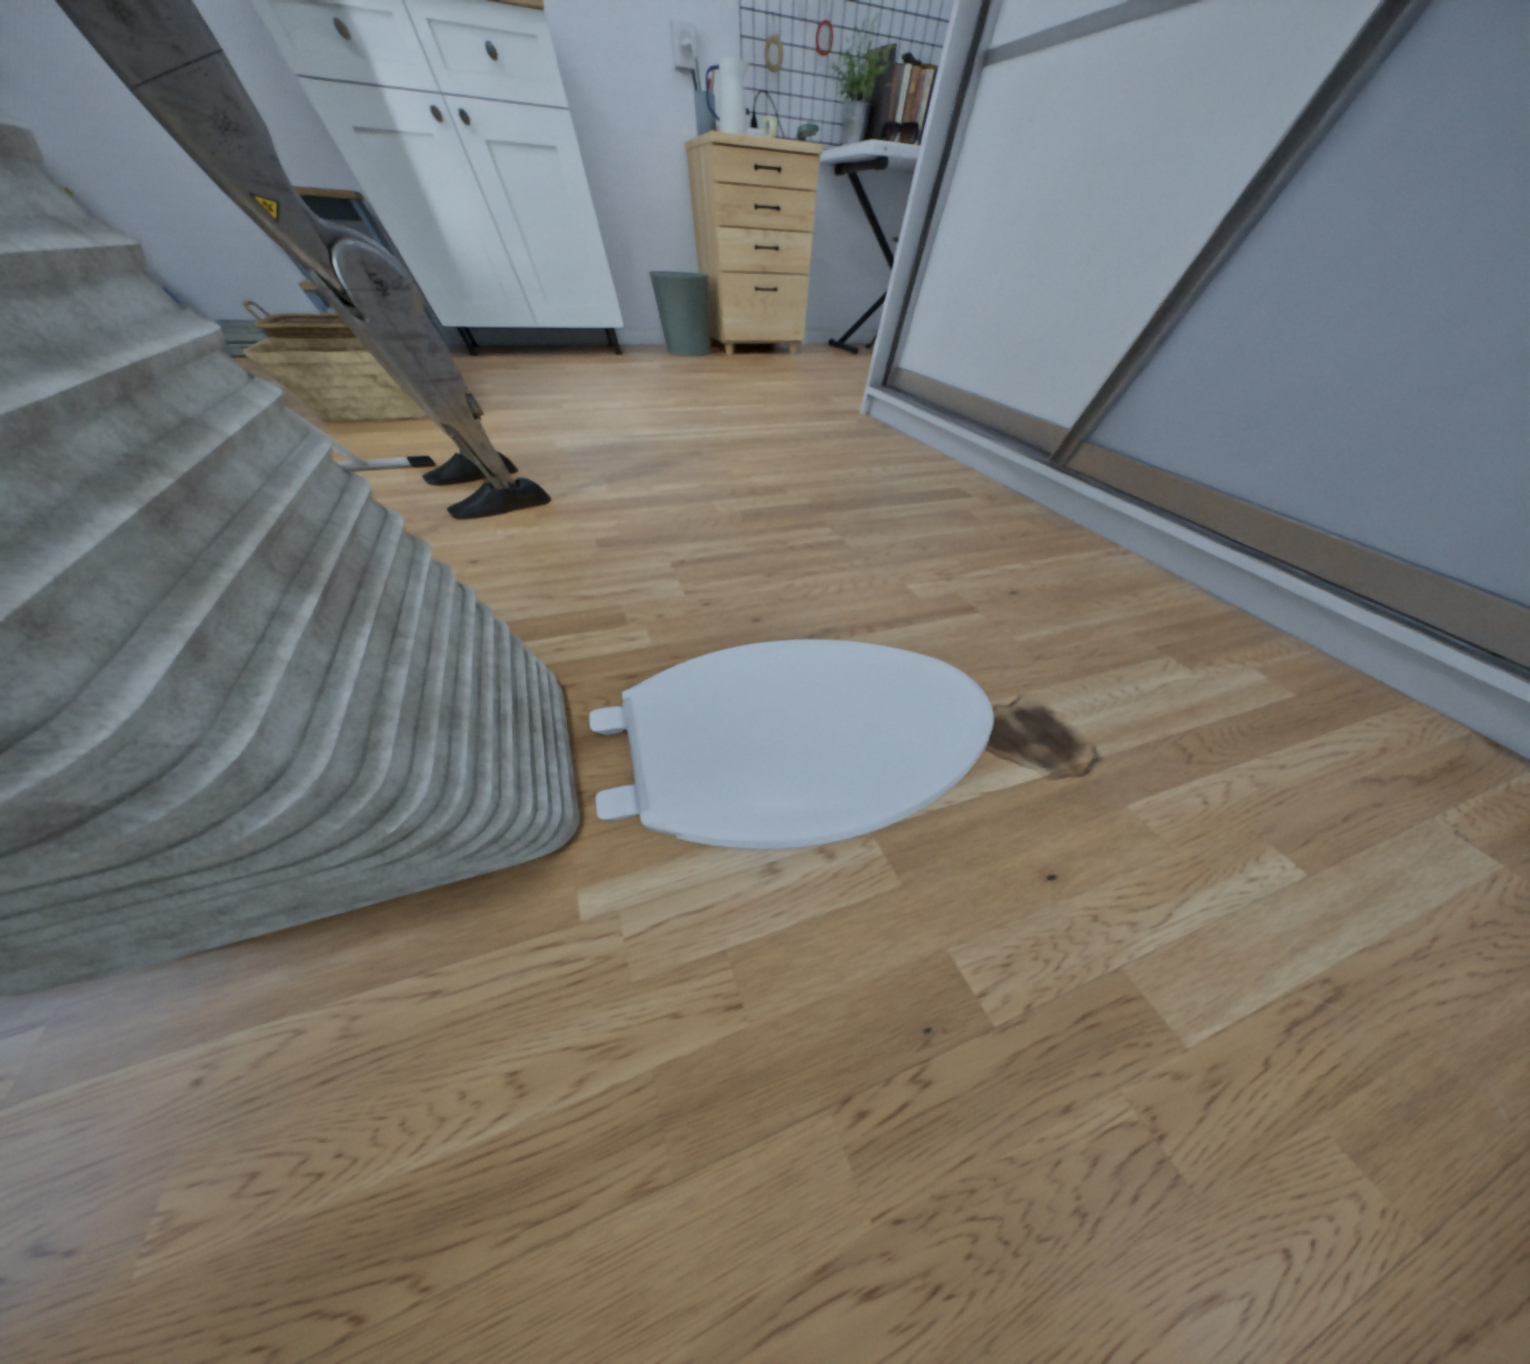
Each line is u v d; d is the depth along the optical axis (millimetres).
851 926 329
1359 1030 298
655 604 602
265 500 158
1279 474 565
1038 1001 301
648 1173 239
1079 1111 264
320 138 1259
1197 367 599
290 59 1005
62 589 92
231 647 128
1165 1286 220
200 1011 279
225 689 122
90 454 110
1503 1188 249
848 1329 207
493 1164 239
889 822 370
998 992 304
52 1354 194
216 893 151
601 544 709
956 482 962
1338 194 450
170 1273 210
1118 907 347
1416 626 503
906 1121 257
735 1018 288
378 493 804
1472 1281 225
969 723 433
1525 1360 209
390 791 171
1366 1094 275
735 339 1800
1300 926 343
